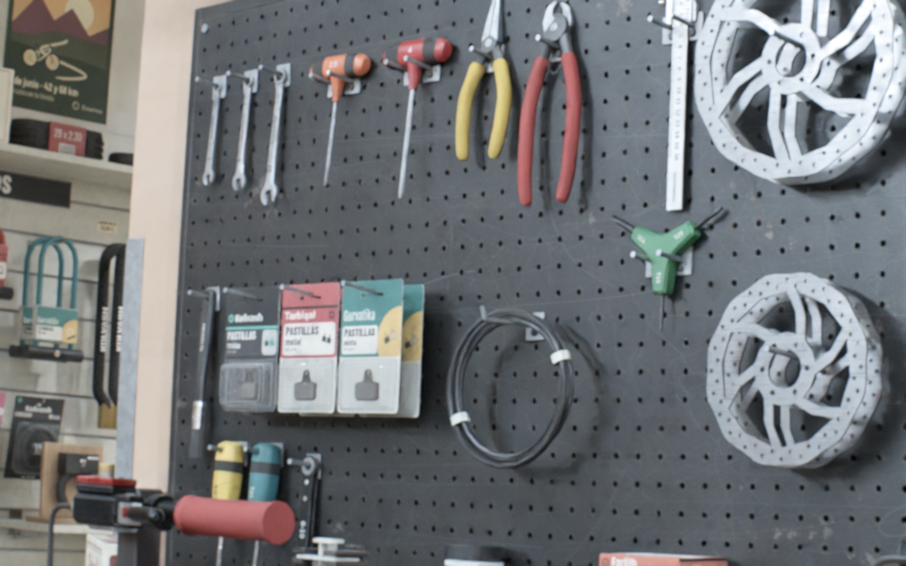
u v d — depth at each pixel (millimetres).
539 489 1781
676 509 1674
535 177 1843
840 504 1564
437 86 1949
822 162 1579
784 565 1590
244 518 1539
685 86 1731
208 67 2204
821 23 1629
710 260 1692
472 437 1794
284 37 2121
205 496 2096
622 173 1773
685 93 1730
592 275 1778
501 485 1812
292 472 2007
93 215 4981
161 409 2202
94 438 4914
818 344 1580
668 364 1704
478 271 1874
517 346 1853
